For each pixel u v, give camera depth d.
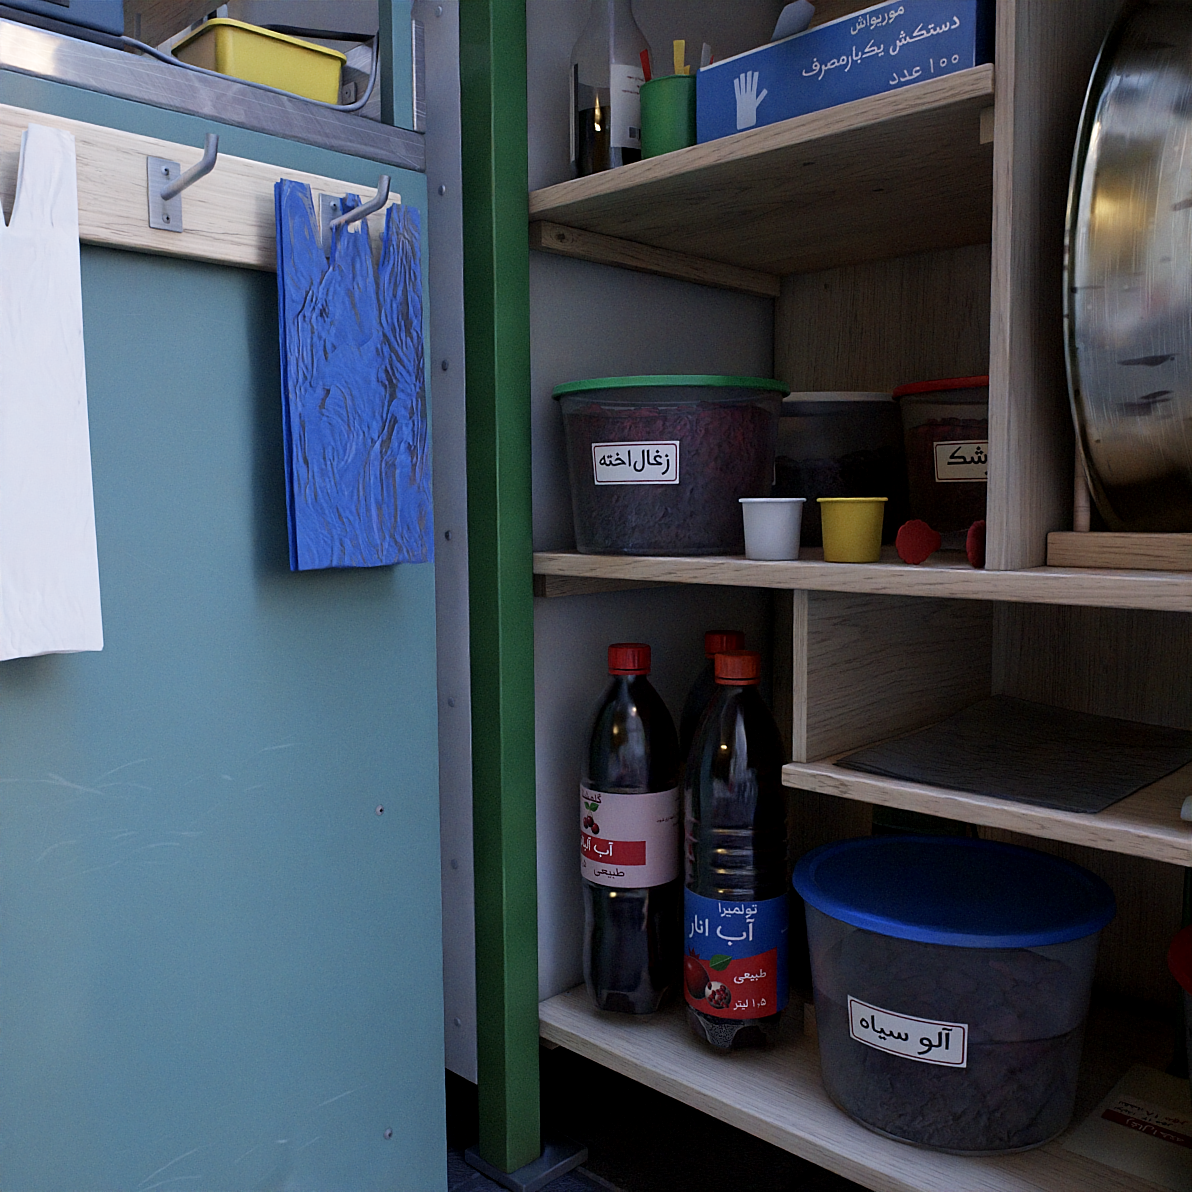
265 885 0.812
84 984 0.722
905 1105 0.787
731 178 0.839
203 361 0.758
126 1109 0.746
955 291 1.088
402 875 0.901
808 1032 0.958
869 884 0.853
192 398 0.753
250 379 0.783
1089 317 0.652
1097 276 0.644
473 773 0.972
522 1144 0.986
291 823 0.825
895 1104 0.791
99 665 0.718
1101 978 1.035
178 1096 0.772
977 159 0.796
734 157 0.793
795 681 0.810
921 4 0.700
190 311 0.749
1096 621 1.017
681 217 0.955
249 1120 0.813
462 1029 1.006
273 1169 0.829
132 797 0.738
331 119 0.818
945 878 0.865
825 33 0.750
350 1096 0.876
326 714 0.842
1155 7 0.683
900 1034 0.778
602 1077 1.166
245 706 0.794
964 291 1.082
